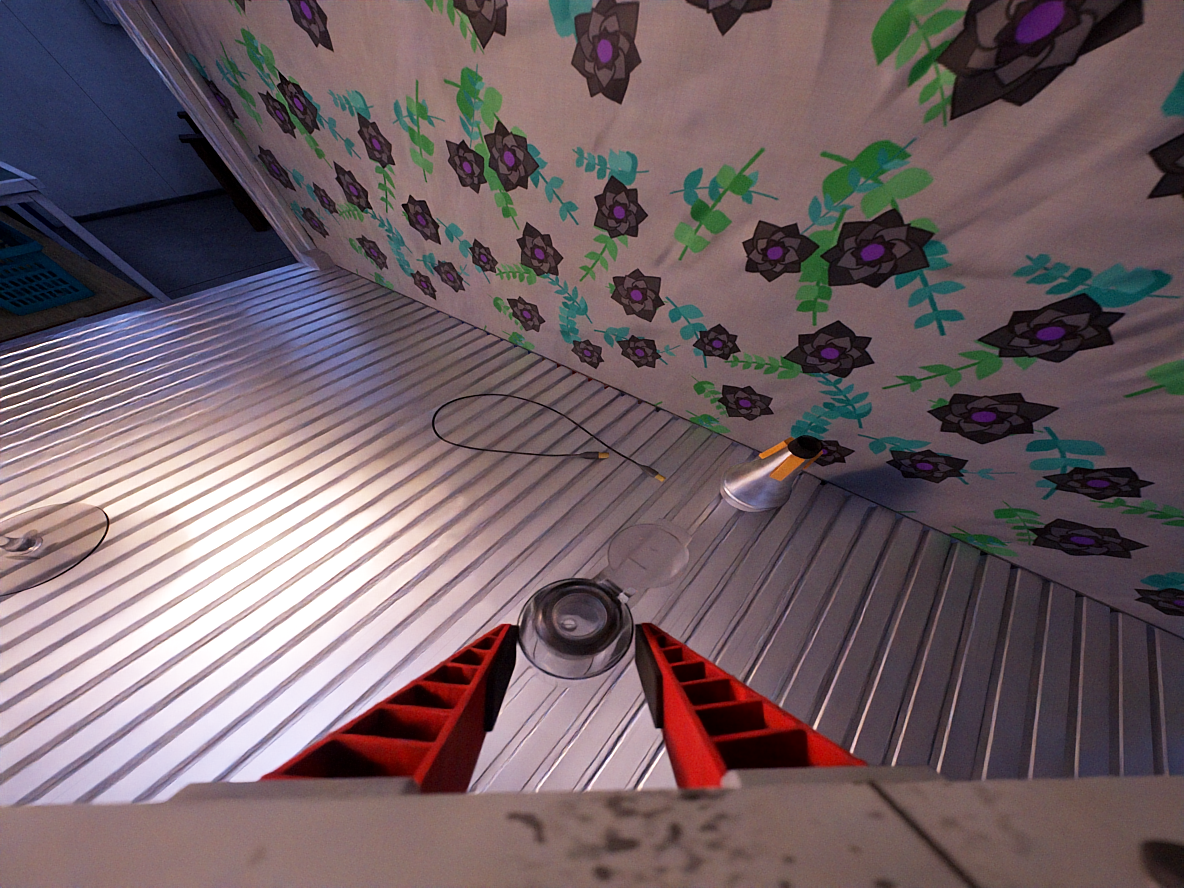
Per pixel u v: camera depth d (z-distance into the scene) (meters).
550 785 0.317
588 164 0.357
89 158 2.559
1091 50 0.182
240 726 0.332
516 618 0.398
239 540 0.448
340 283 0.797
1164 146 0.191
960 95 0.212
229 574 0.412
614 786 0.318
